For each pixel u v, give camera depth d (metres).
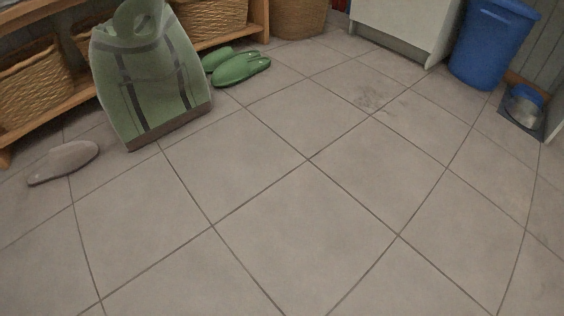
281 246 0.506
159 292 0.423
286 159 0.667
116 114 0.568
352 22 1.248
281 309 0.420
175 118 0.706
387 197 0.593
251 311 0.415
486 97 0.960
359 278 0.462
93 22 0.777
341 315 0.413
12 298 0.350
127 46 0.440
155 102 0.657
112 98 0.540
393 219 0.552
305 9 1.092
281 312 0.417
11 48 0.626
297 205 0.574
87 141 0.637
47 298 0.371
